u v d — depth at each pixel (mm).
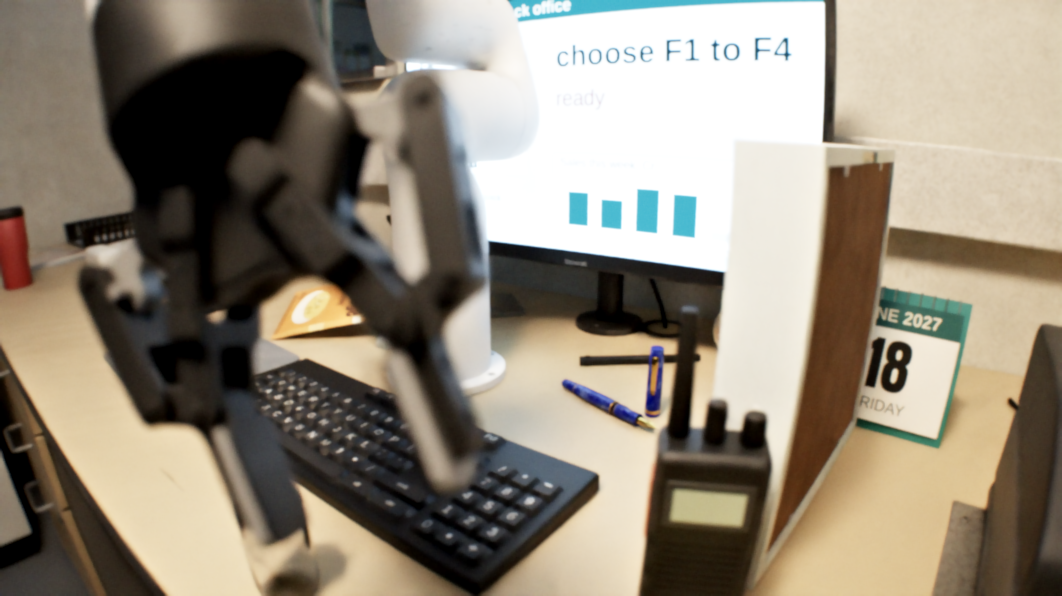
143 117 136
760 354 274
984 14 490
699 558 263
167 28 129
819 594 289
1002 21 480
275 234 149
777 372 269
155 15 129
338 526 367
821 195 237
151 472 413
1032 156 467
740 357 282
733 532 254
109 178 1658
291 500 163
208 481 408
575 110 620
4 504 1067
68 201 1554
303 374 577
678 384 259
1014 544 205
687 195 570
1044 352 260
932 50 537
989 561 248
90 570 877
